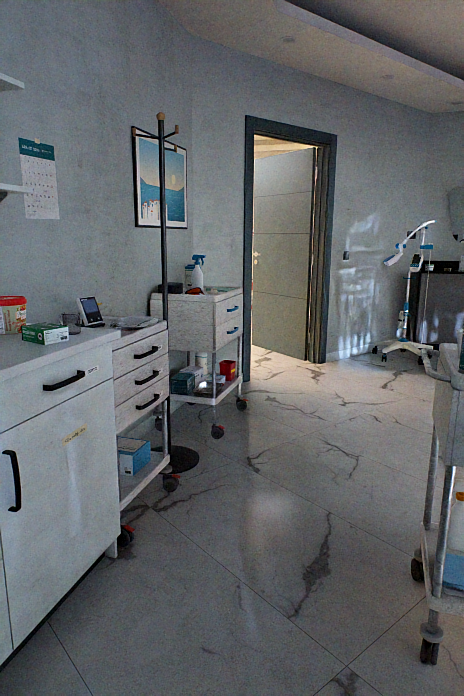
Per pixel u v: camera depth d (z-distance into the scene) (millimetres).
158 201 2948
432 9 3316
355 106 4454
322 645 1472
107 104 2392
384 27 3605
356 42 3403
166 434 2294
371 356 5089
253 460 2691
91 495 1633
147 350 2023
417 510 2208
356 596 1675
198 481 2455
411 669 1392
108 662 1407
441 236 5470
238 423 3226
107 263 2499
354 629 1533
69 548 1534
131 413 1931
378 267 5135
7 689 1321
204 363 3362
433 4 3245
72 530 1543
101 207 2409
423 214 5477
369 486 2419
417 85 4310
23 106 1859
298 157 4573
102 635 1503
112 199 2499
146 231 2873
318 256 4578
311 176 4463
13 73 1799
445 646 1472
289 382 4150
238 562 1845
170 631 1520
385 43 3900
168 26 2946
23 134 1870
